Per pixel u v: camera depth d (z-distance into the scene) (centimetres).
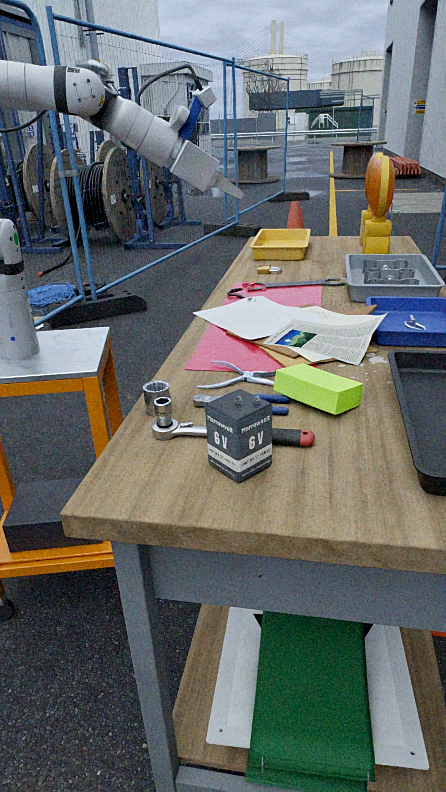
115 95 94.1
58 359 130.2
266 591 75.7
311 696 103.4
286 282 153.6
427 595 70.7
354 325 113.0
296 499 66.0
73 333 146.6
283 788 97.5
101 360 131.4
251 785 98.1
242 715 101.8
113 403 157.9
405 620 73.5
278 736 96.7
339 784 95.4
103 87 88.4
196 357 107.5
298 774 97.7
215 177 99.5
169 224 776.0
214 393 92.9
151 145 94.1
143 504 66.2
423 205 870.2
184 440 79.4
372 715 101.2
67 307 382.4
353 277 156.6
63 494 159.5
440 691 111.0
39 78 85.9
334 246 198.2
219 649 121.8
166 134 93.9
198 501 66.3
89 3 1577.0
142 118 92.2
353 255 163.2
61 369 124.6
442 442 75.6
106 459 75.6
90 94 87.0
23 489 162.5
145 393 84.7
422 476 65.2
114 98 94.0
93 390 125.6
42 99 87.3
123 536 65.2
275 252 179.9
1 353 131.9
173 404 89.8
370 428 80.5
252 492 67.5
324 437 78.7
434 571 59.2
